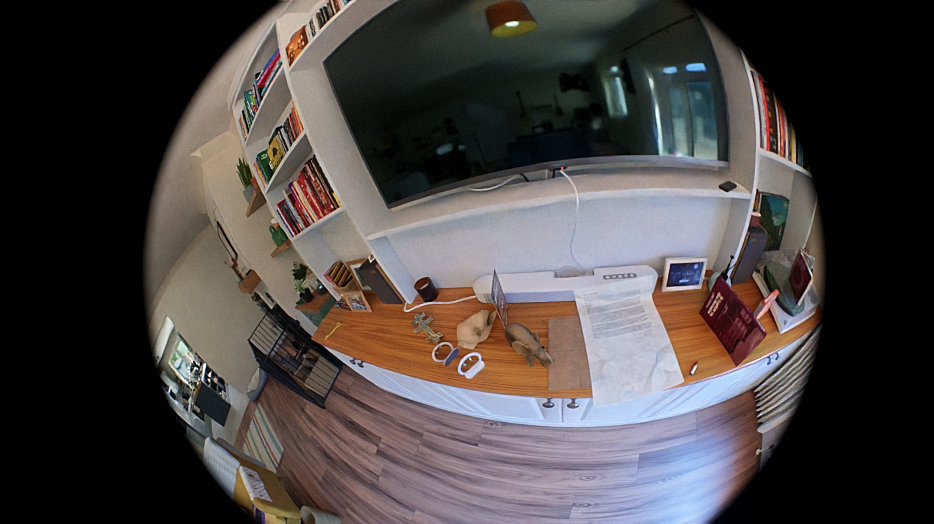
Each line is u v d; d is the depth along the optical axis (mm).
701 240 461
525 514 549
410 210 745
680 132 291
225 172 588
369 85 390
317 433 1124
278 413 1310
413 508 643
